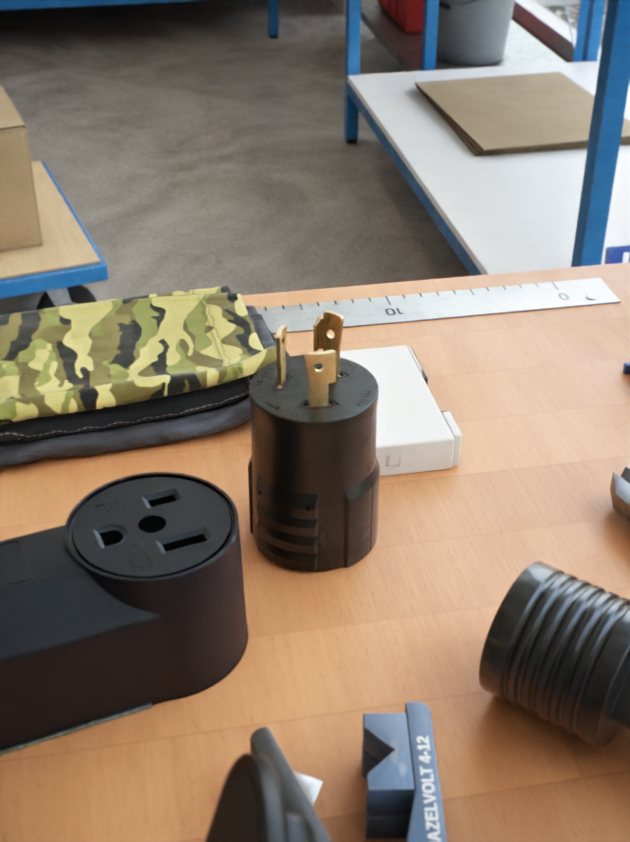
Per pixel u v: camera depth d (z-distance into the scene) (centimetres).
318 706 39.8
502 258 221.2
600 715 35.7
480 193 248.2
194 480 41.8
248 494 50.0
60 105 358.9
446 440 50.6
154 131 339.1
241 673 41.1
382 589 44.9
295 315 63.4
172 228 281.2
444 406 55.9
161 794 36.8
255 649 42.1
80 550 38.4
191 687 40.1
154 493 41.1
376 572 45.7
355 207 292.0
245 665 41.5
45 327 59.6
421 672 41.2
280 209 290.9
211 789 36.9
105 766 37.7
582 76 318.0
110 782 37.1
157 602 37.6
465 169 259.9
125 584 37.3
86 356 57.4
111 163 317.5
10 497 49.8
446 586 45.0
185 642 38.9
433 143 273.9
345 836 35.4
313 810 33.5
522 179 254.9
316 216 287.3
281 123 345.0
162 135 336.3
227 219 285.7
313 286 255.1
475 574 45.6
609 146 162.4
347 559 45.6
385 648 42.2
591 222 168.7
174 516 40.0
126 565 37.8
